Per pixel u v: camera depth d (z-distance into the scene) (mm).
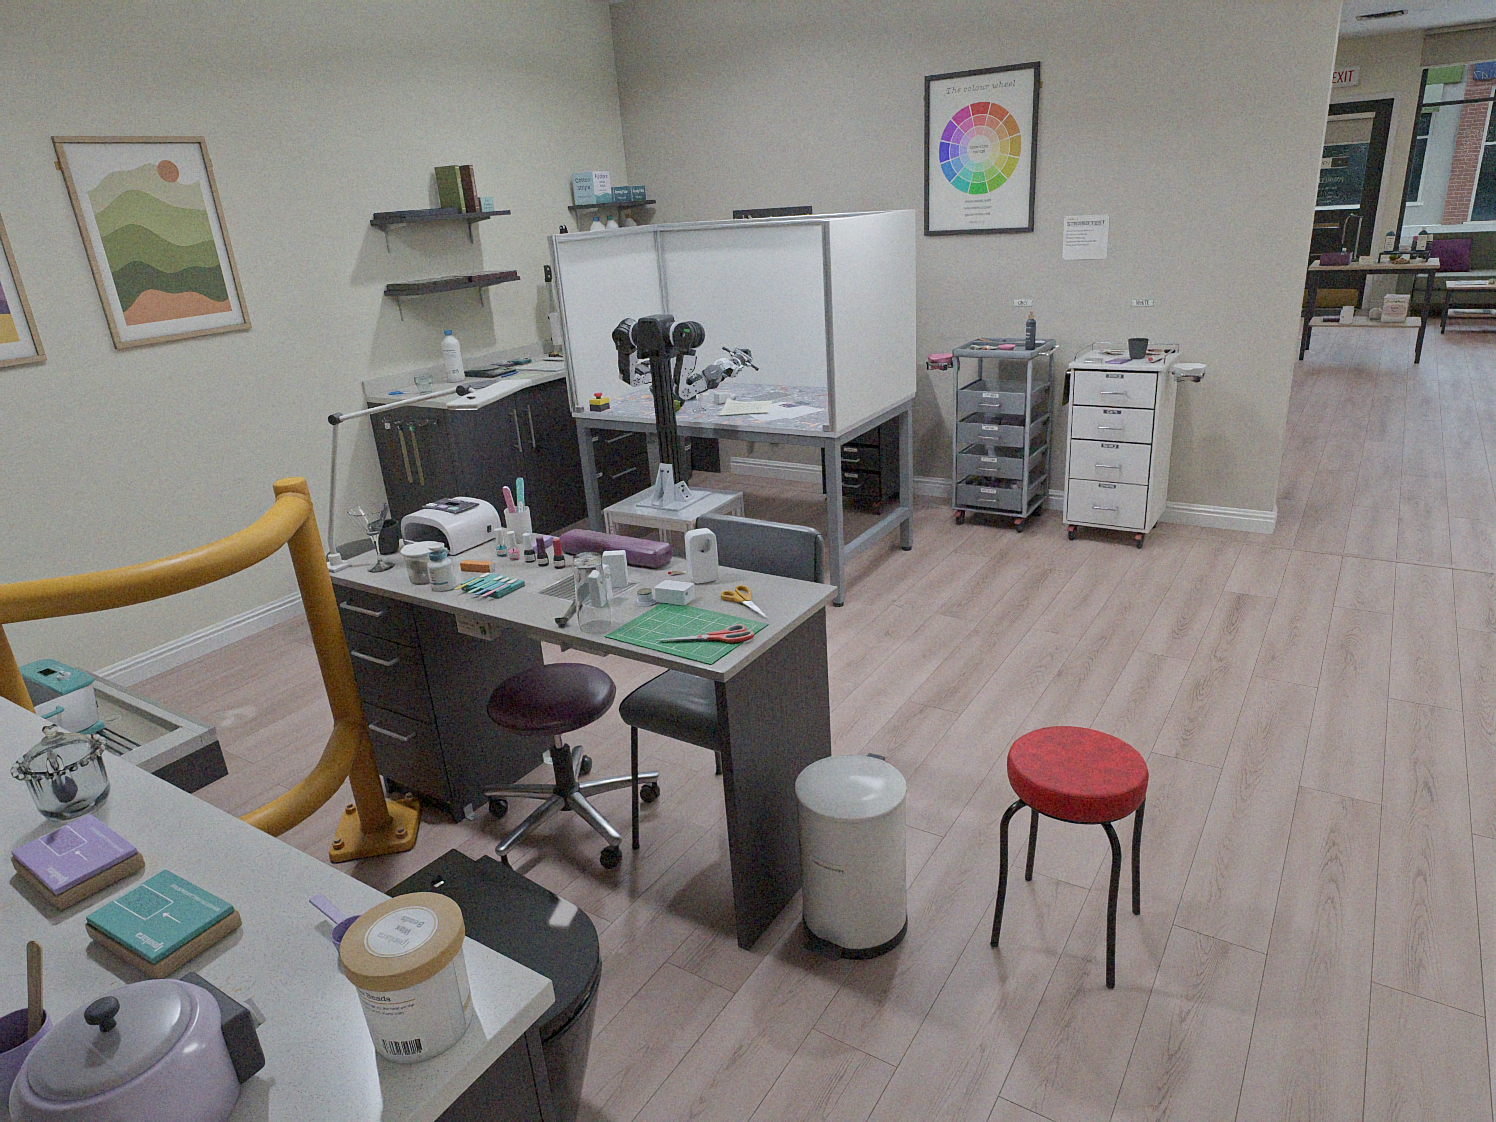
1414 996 2013
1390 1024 1953
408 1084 914
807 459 5831
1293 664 3358
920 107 4770
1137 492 4363
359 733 2607
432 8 4573
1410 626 3563
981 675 3438
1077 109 4390
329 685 2586
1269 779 2748
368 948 919
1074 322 4710
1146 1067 1899
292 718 3491
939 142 4767
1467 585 3858
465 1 4721
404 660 2645
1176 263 4379
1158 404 4194
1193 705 3150
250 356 4075
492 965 1051
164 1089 815
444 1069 928
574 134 5452
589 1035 1664
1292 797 2664
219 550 2051
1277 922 2234
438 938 926
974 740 3044
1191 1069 1888
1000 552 4547
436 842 2740
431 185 4706
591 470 4604
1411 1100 1794
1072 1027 1999
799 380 4716
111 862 1221
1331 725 2985
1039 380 4899
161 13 3609
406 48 4487
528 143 5181
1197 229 4287
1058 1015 2030
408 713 2727
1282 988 2056
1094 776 2023
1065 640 3649
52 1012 1031
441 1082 914
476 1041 956
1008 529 4835
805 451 5820
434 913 959
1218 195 4200
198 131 3776
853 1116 1843
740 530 2572
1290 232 4101
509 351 5251
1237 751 2889
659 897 2459
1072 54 4327
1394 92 9902
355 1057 948
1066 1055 1937
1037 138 4524
